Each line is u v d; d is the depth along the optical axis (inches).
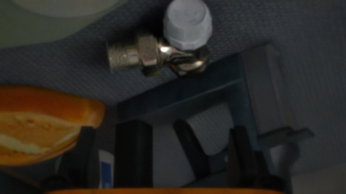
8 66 17.33
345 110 23.05
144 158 19.07
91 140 9.01
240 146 8.76
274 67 17.37
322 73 19.94
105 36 16.44
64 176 8.07
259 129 16.55
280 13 16.34
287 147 24.55
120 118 19.81
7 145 18.30
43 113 17.98
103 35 16.38
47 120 18.06
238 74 17.54
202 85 18.21
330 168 29.68
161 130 22.87
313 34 17.56
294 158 25.21
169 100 18.79
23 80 18.18
